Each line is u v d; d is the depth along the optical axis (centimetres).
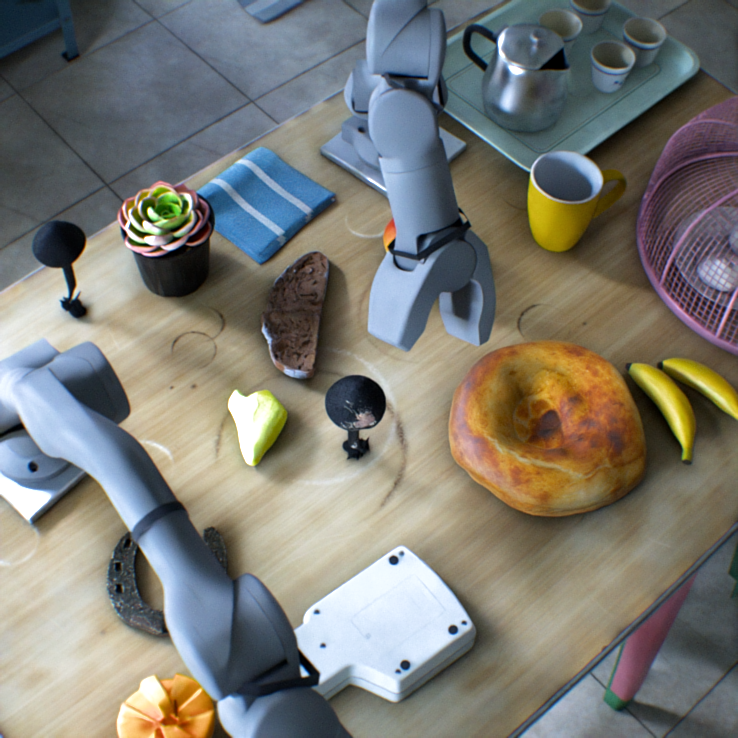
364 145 154.0
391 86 110.0
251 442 128.8
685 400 133.3
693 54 168.0
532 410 133.1
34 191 252.8
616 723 190.4
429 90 111.0
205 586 79.1
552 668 117.9
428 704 115.5
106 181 254.8
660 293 144.8
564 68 154.3
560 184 147.9
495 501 128.6
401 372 137.7
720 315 143.8
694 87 167.4
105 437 81.4
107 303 142.2
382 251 147.8
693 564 124.9
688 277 144.7
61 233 130.2
